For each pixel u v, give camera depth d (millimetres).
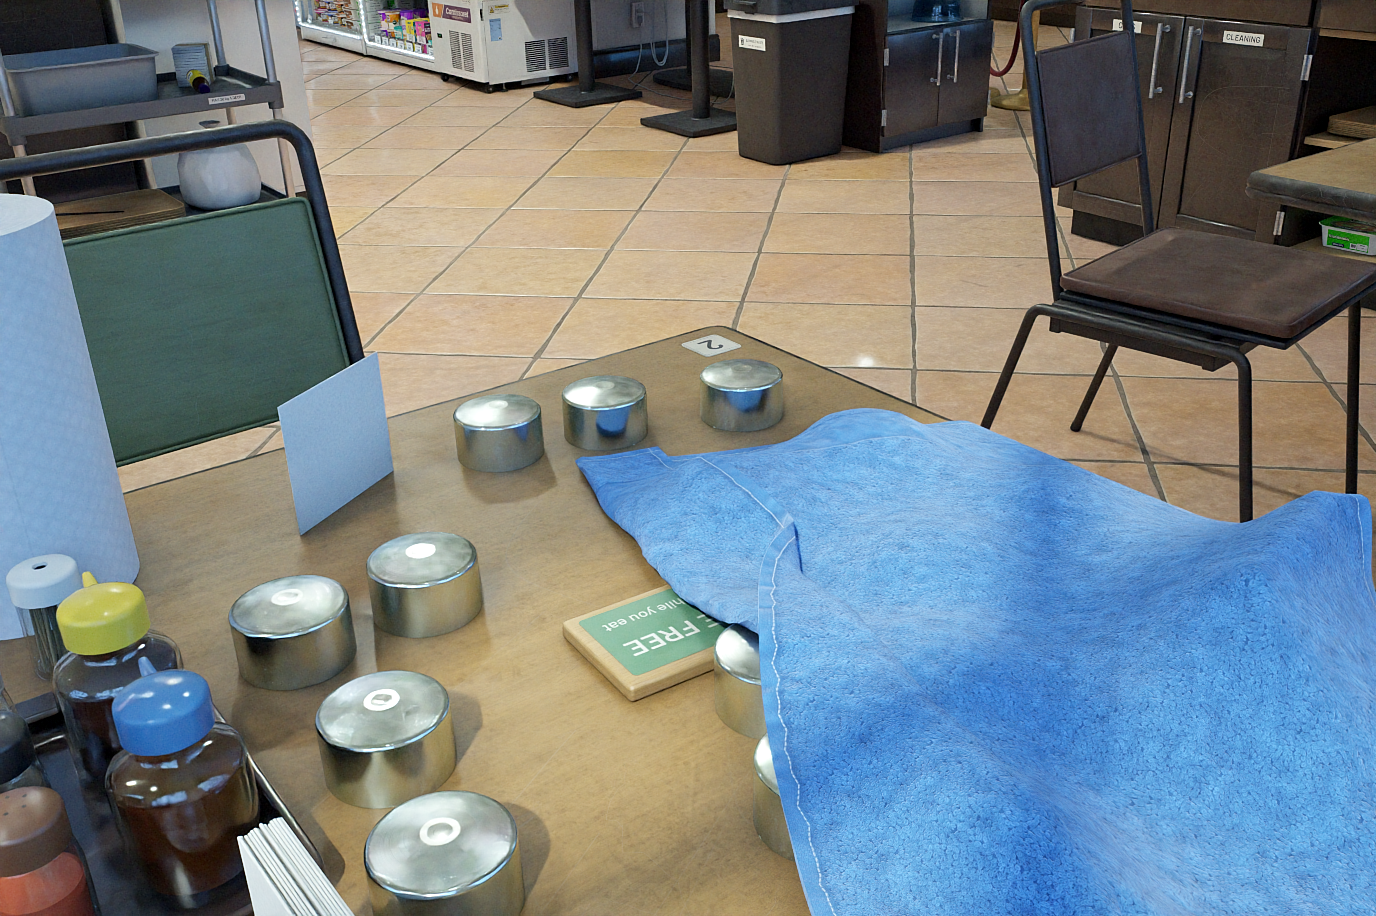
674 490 815
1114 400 2806
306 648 690
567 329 3302
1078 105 2148
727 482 806
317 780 629
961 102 5141
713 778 623
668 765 633
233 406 1313
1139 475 2481
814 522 793
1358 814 566
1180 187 3546
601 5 6593
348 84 6745
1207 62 3383
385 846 534
